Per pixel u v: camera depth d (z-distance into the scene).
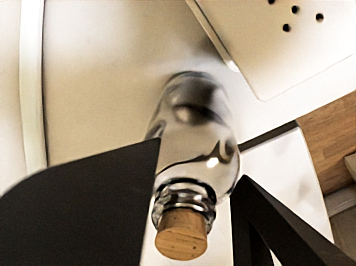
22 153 0.196
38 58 0.151
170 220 0.076
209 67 0.154
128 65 0.157
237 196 0.100
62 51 0.156
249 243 0.083
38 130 0.174
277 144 0.207
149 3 0.140
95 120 0.176
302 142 0.204
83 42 0.153
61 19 0.147
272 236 0.075
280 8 0.069
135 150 0.071
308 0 0.067
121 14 0.144
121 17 0.145
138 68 0.158
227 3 0.070
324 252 0.060
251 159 0.215
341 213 1.064
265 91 0.081
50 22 0.148
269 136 0.211
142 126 0.175
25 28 0.141
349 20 0.067
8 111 0.179
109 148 0.185
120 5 0.141
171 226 0.074
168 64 0.155
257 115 0.165
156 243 0.077
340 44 0.071
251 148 0.212
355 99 0.955
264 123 0.167
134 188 0.051
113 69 0.159
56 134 0.184
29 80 0.157
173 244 0.076
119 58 0.156
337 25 0.069
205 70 0.155
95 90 0.166
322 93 0.154
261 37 0.074
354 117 0.990
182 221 0.075
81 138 0.184
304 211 0.237
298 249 0.063
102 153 0.058
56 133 0.184
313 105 0.158
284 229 0.071
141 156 0.069
